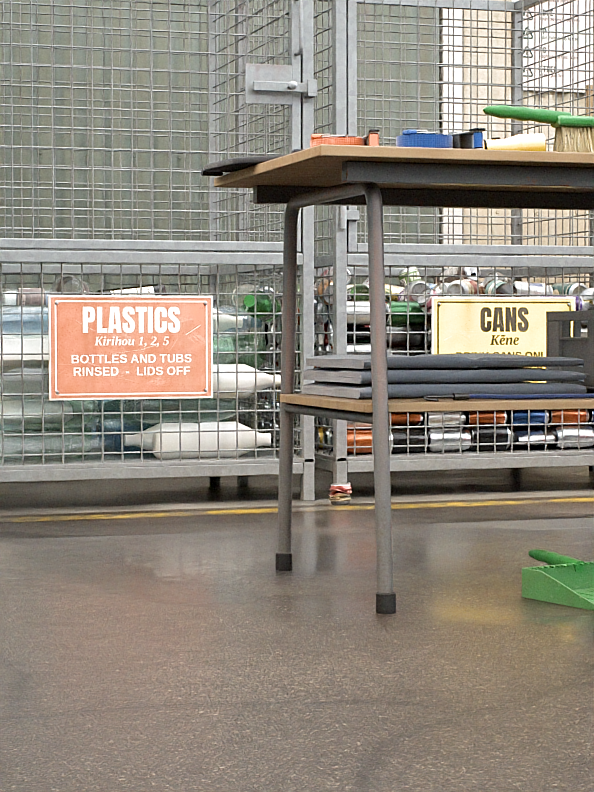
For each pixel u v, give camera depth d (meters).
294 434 5.043
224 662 2.373
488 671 2.306
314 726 1.987
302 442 4.635
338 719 2.023
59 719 2.027
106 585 3.097
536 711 2.063
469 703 2.108
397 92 6.045
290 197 3.238
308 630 2.626
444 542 3.714
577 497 4.709
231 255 4.550
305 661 2.379
